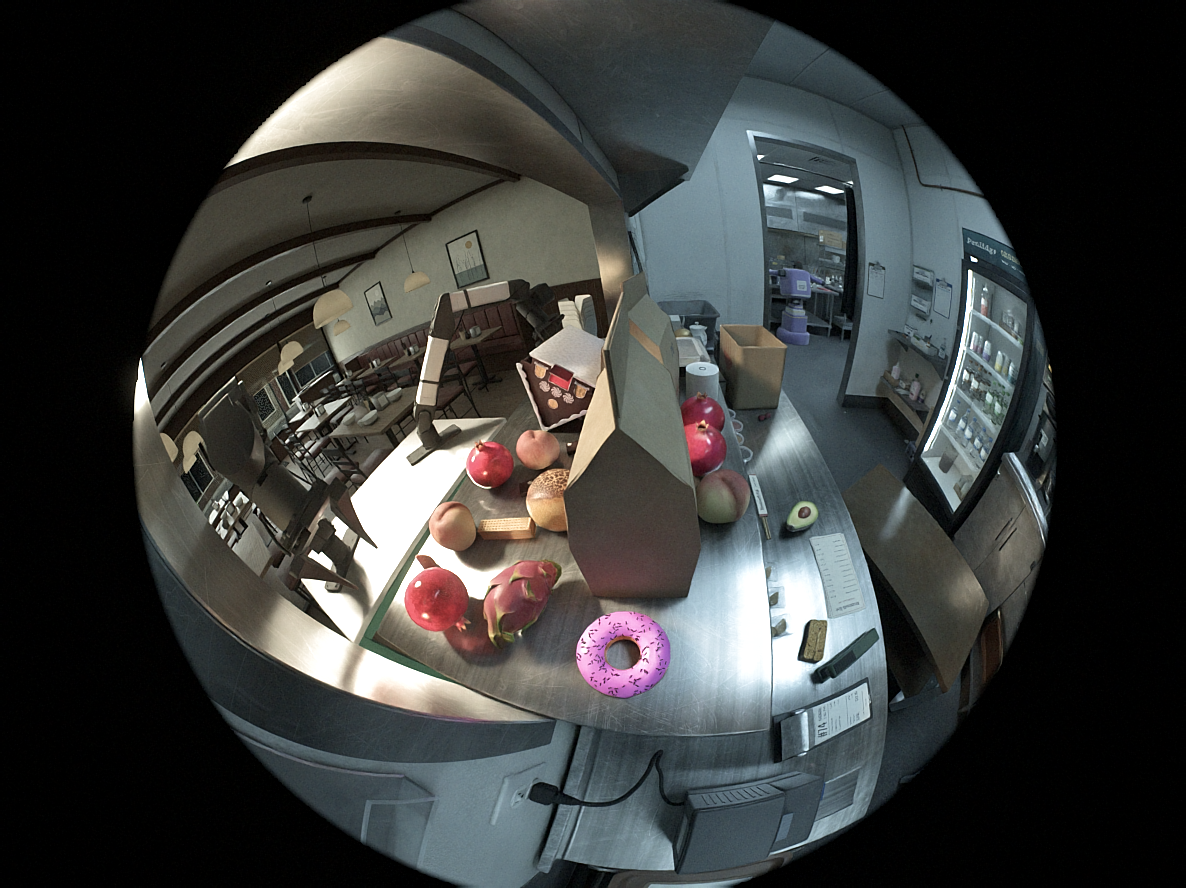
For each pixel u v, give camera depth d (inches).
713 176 51.66
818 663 12.04
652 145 18.35
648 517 8.99
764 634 9.78
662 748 10.71
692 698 8.36
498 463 19.58
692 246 68.09
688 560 10.08
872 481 38.99
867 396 78.57
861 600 14.08
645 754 10.55
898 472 54.69
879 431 70.08
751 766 7.63
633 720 8.05
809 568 18.47
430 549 17.18
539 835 4.05
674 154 20.88
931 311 38.39
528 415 29.47
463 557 16.42
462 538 15.68
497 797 3.69
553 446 21.05
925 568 21.16
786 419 34.63
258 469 4.80
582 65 4.93
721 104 8.25
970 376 21.45
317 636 3.23
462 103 3.98
